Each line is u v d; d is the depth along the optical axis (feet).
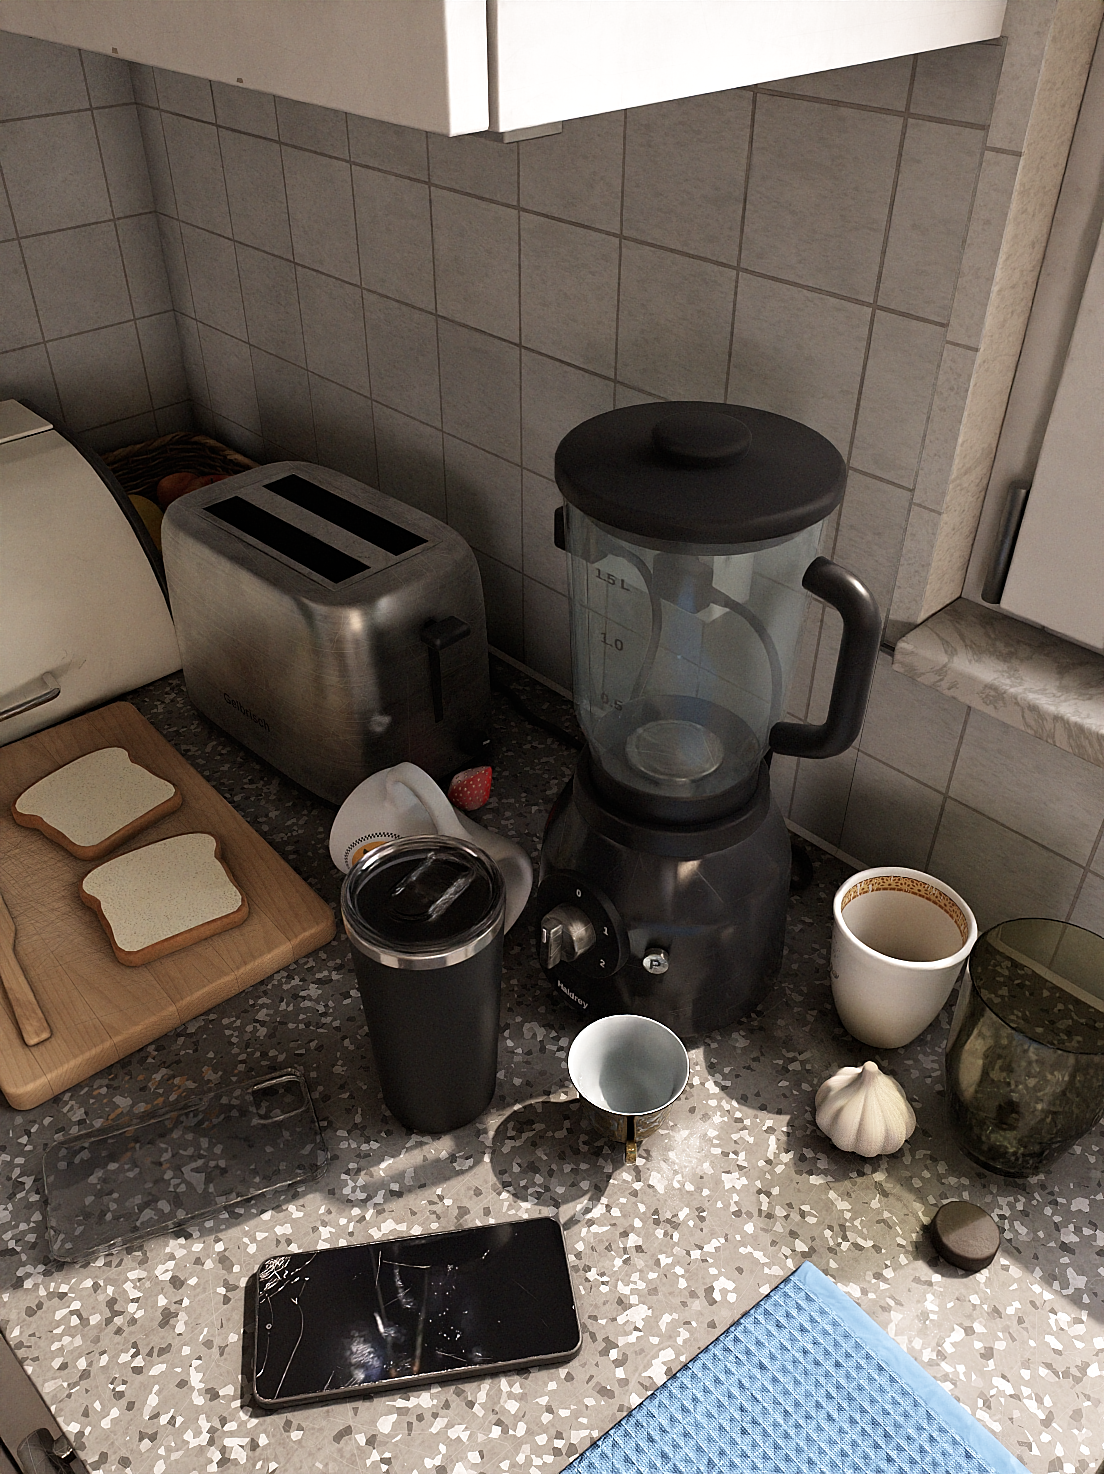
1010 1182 2.266
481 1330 2.006
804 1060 2.486
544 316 2.921
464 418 3.315
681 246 2.538
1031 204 2.083
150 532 4.003
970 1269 2.120
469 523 3.508
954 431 2.284
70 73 3.666
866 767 2.793
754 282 2.445
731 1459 1.865
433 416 3.413
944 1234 2.137
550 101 1.331
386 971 2.029
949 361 2.231
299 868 2.930
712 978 2.399
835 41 1.629
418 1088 2.240
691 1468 1.854
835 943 2.416
